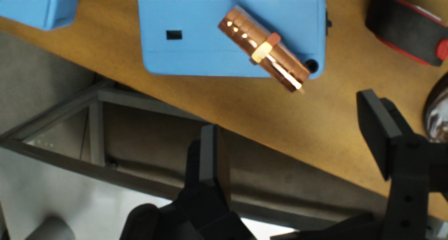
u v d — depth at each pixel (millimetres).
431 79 307
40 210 807
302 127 360
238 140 1277
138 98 1165
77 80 1373
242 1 235
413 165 108
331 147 358
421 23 236
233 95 367
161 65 270
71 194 752
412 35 242
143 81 389
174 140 1346
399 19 245
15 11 285
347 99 338
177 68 268
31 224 840
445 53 240
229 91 367
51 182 758
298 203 1301
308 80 342
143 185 720
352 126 345
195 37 252
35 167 758
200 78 370
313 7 224
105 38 383
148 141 1378
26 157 756
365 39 314
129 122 1372
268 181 1302
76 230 791
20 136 855
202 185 129
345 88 335
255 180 1314
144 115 1344
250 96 363
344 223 101
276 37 224
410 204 90
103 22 377
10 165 785
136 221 122
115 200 720
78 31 389
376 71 321
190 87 377
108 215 741
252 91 361
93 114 1236
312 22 228
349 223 100
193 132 1313
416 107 320
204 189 127
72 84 1386
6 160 783
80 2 376
